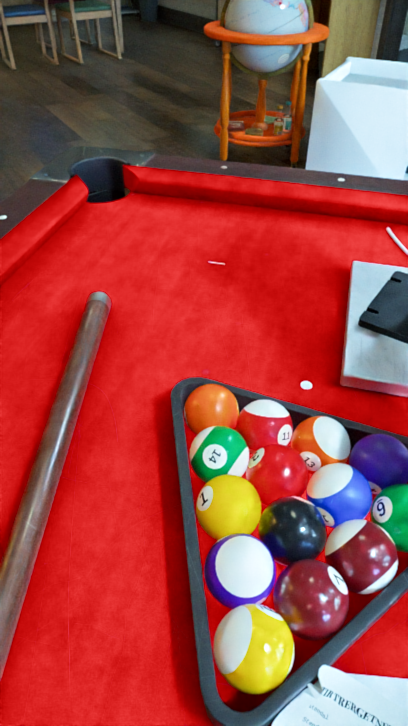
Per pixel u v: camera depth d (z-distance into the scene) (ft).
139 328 1.996
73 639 1.146
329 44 13.291
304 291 2.191
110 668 1.102
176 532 1.346
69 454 1.537
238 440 1.388
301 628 1.064
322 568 1.111
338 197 2.613
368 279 2.159
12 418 1.644
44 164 9.906
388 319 1.901
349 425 1.496
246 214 2.738
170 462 1.516
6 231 2.330
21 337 1.953
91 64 16.372
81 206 2.781
